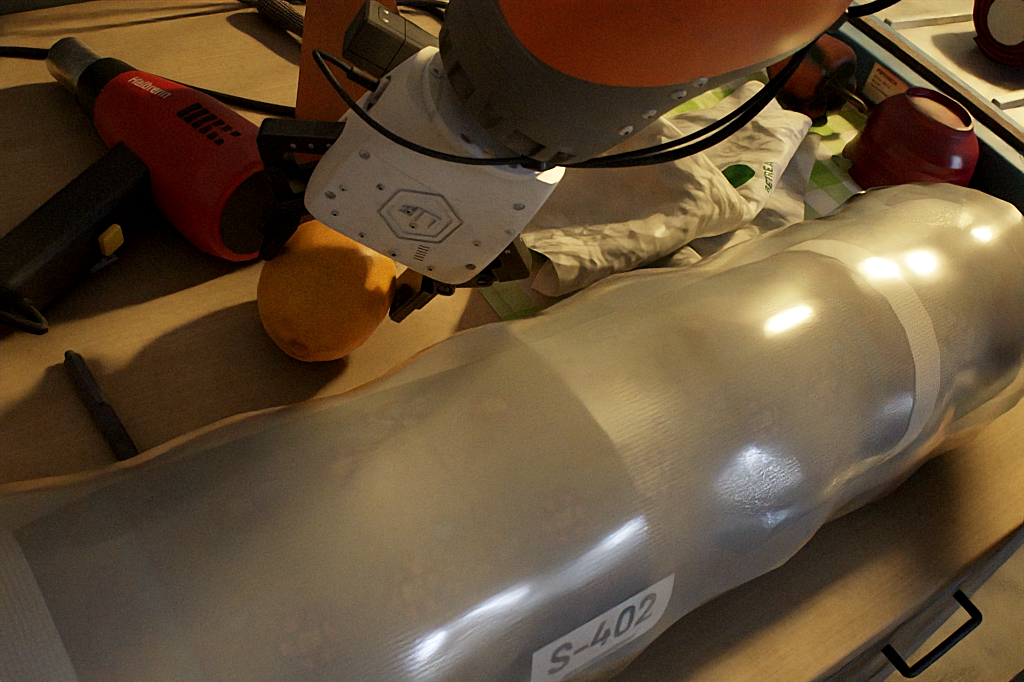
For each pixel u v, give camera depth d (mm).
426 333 622
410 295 574
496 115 411
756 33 346
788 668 508
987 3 1263
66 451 504
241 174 577
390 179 474
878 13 1299
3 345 541
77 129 688
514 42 382
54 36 763
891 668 1281
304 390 569
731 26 339
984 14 1271
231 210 586
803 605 539
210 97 629
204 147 583
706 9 331
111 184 586
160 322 580
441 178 470
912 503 610
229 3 851
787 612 533
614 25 351
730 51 356
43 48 749
